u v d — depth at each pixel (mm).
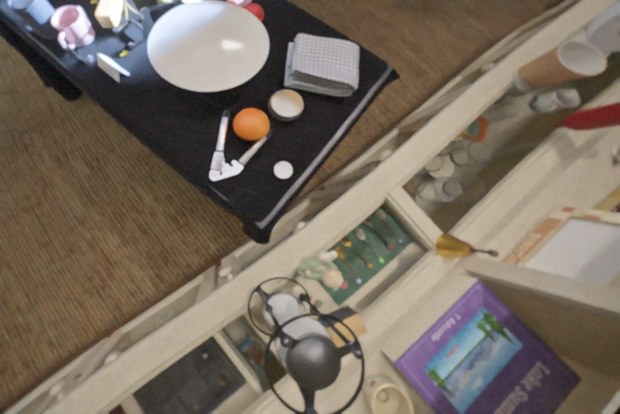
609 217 501
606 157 611
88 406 489
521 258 519
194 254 1285
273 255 578
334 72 665
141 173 1403
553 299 400
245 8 739
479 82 708
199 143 683
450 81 1430
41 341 1158
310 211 983
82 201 1357
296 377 313
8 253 1274
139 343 527
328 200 948
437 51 1636
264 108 712
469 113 679
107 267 1262
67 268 1257
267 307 430
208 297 553
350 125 706
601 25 688
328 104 714
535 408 433
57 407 489
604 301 350
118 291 1229
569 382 444
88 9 816
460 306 476
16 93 1545
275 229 1111
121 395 500
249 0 805
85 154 1432
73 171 1404
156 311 1020
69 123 1485
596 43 724
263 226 625
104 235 1308
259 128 620
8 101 1529
